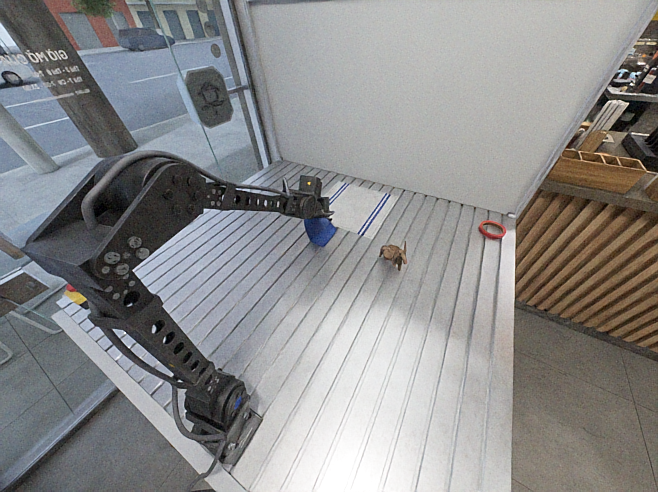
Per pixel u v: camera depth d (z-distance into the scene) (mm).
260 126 1488
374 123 1051
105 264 185
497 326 664
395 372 589
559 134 774
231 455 449
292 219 1042
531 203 1103
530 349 1346
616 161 890
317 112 1155
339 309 719
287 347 642
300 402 560
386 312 706
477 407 532
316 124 1200
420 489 444
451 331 658
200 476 453
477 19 704
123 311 228
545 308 1417
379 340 659
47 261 188
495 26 695
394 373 587
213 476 468
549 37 659
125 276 222
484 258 844
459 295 739
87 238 199
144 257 212
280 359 620
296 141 1333
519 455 1032
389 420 520
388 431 507
